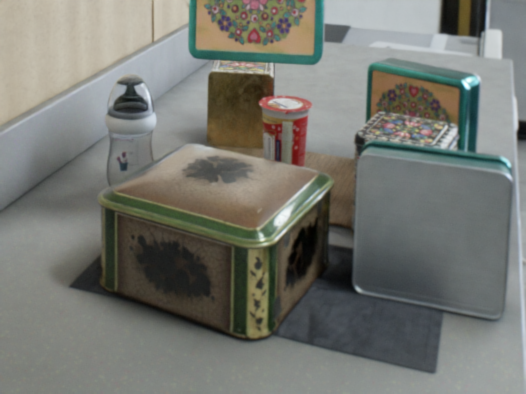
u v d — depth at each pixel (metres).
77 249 0.959
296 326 0.804
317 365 0.745
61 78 1.235
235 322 0.784
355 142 0.971
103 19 1.357
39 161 1.142
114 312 0.829
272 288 0.785
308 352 0.764
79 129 1.249
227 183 0.860
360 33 2.539
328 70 1.741
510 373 0.734
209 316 0.800
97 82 1.298
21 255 0.945
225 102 1.273
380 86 1.187
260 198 0.830
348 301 0.849
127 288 0.851
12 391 0.708
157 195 0.845
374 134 0.966
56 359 0.752
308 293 0.863
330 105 1.503
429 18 4.471
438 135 0.963
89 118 1.278
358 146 0.968
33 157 1.126
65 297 0.856
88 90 1.270
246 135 1.273
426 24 4.481
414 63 1.193
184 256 0.807
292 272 0.827
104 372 0.734
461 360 0.753
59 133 1.191
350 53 1.887
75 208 1.069
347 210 1.056
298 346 0.773
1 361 0.749
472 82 1.117
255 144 1.272
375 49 1.925
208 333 0.794
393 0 4.534
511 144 1.306
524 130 4.361
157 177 0.879
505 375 0.732
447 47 2.362
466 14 4.673
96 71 1.344
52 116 1.169
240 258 0.773
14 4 1.102
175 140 1.319
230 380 0.723
